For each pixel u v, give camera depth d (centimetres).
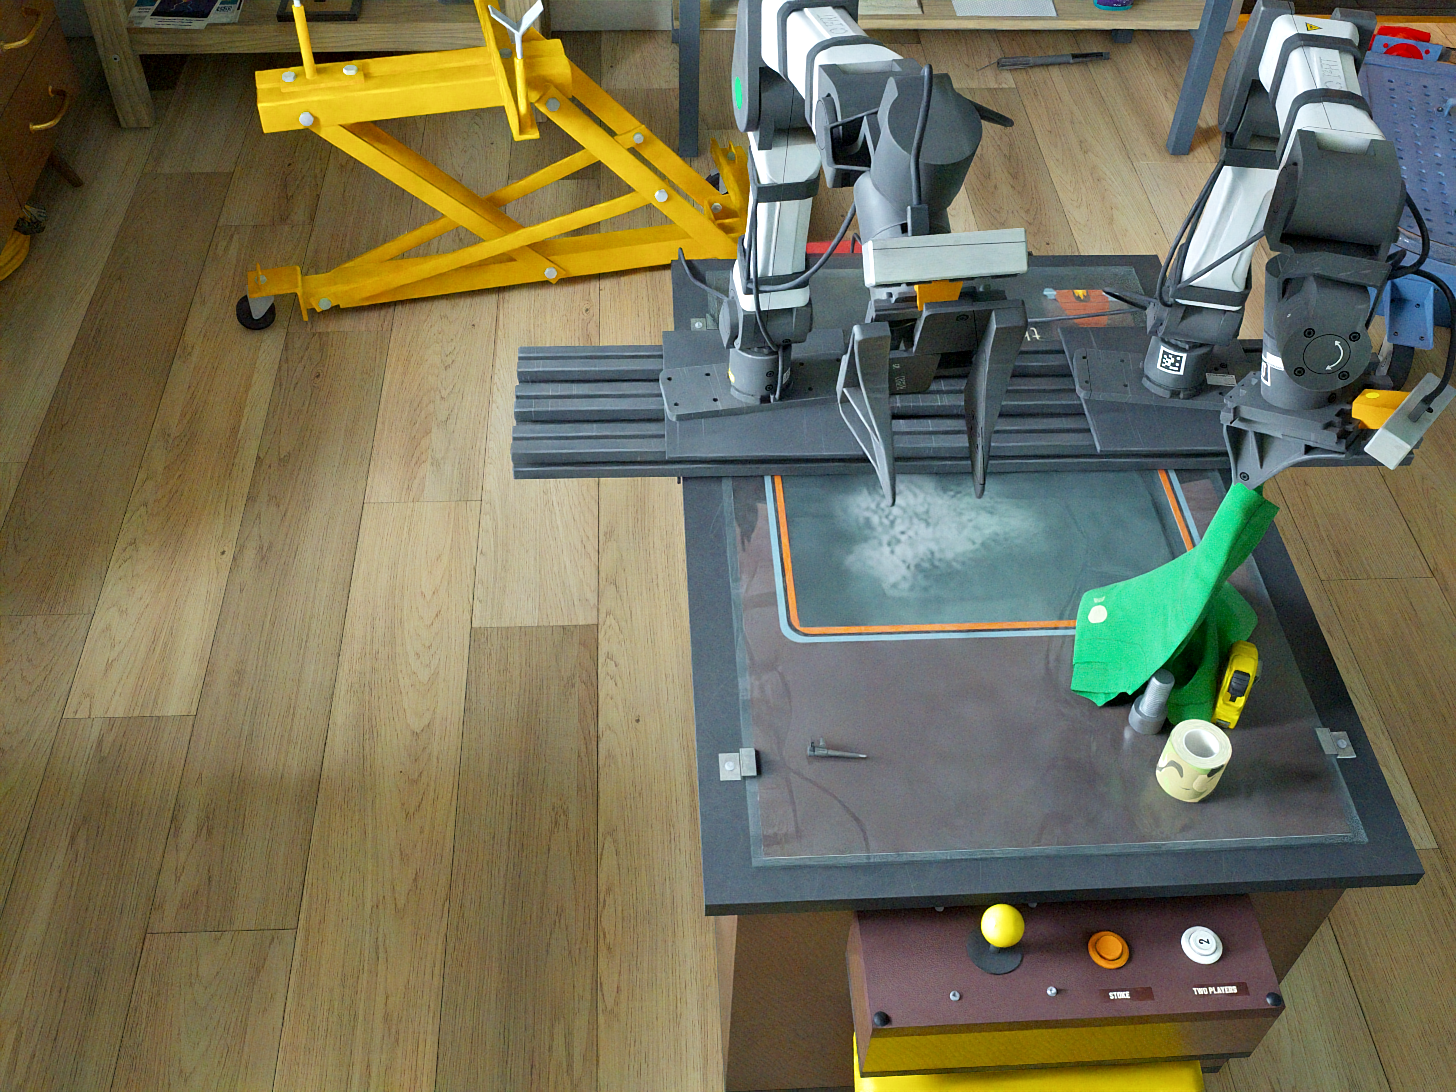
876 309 84.4
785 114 115.5
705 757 123.7
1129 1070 124.7
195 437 241.5
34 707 202.8
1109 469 148.3
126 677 207.0
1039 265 173.4
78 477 234.4
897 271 79.9
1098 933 118.8
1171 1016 114.9
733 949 128.3
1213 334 139.4
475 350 258.7
